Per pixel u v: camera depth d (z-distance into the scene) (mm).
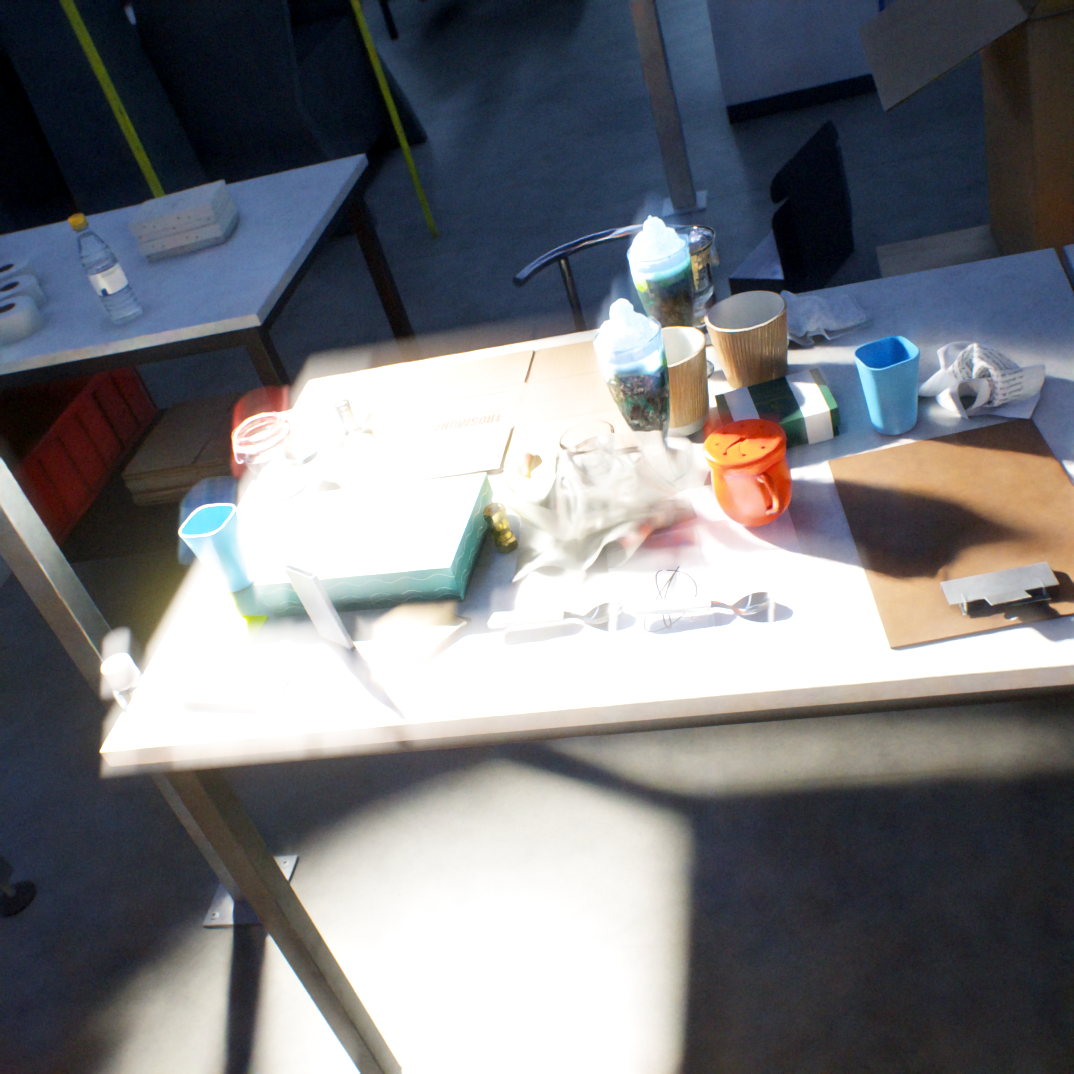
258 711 1339
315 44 4856
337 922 2088
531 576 1399
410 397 1817
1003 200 2428
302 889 2168
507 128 5323
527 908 2003
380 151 5550
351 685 1331
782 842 1970
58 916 2280
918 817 1938
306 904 2138
